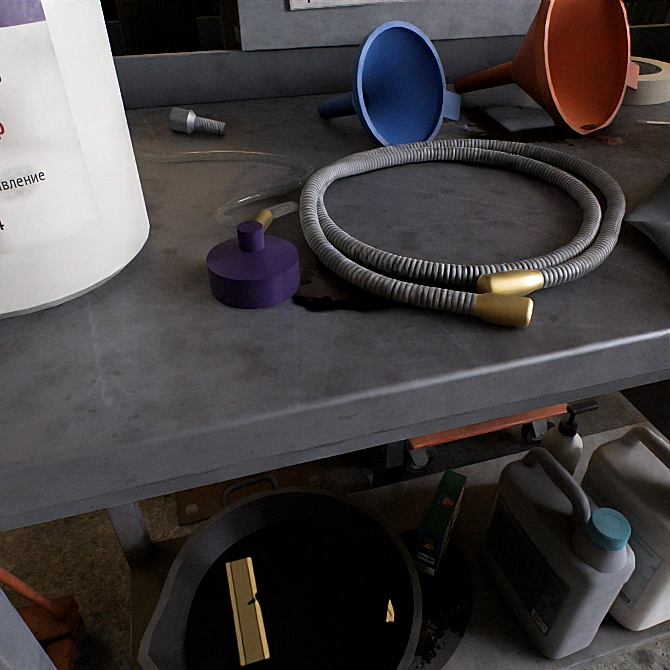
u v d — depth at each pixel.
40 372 0.264
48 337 0.285
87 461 0.229
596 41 0.562
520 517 0.815
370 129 0.465
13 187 0.259
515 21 0.650
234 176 0.451
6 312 0.288
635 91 0.600
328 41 0.606
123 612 1.076
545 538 0.766
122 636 1.041
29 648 0.387
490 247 0.359
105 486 0.240
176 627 0.825
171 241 0.365
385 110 0.527
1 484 0.223
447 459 1.371
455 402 0.274
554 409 1.317
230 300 0.305
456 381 0.265
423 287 0.299
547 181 0.443
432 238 0.369
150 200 0.415
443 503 0.916
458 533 1.019
